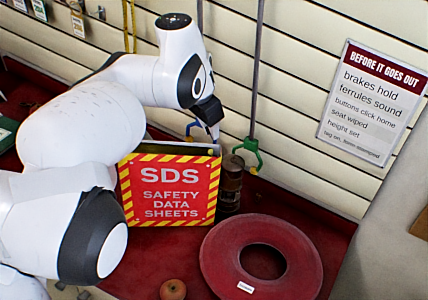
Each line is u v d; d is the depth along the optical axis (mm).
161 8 1099
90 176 460
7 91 1465
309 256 1220
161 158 1036
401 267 1433
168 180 1101
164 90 729
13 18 1337
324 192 1309
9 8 1315
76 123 456
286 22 991
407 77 961
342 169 1219
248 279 1121
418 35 896
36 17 1254
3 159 1262
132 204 1145
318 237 1367
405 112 1019
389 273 1479
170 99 739
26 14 1316
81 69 1370
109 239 450
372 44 946
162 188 1120
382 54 948
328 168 1237
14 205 423
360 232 1398
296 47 1023
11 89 1476
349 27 941
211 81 872
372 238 1395
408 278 1457
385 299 1587
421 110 1005
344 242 1381
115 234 459
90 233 432
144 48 1209
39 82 1511
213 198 1193
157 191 1125
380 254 1432
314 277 1179
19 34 1375
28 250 420
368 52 957
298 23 981
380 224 1338
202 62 779
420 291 1477
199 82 773
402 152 1128
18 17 1325
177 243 1219
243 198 1402
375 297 1603
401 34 908
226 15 1040
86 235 430
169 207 1186
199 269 1179
